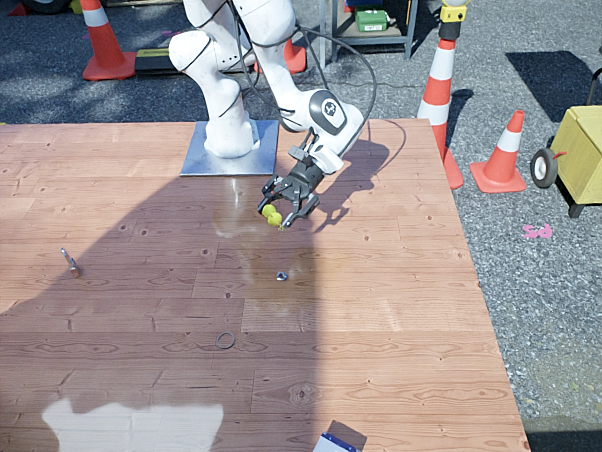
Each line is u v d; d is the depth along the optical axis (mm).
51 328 1089
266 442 896
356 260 1204
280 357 1019
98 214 1353
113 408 951
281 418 927
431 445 884
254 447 890
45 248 1266
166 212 1351
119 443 903
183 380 989
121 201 1389
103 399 965
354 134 1090
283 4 956
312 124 1071
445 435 895
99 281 1181
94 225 1322
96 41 3541
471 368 989
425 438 893
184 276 1184
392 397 950
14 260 1239
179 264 1212
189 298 1136
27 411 953
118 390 978
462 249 1220
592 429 1721
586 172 2269
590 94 2384
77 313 1115
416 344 1032
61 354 1041
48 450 898
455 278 1155
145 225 1316
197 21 1162
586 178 2270
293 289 1146
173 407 949
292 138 1587
